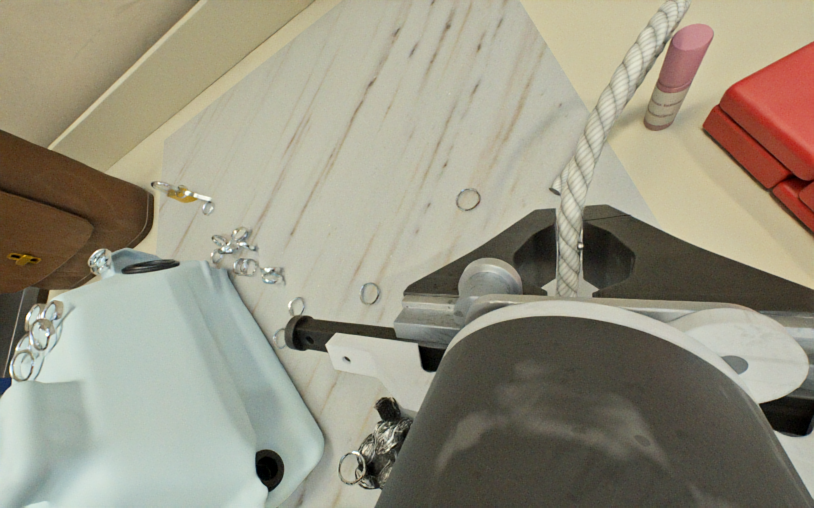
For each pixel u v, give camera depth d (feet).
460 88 0.983
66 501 0.516
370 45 1.223
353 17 1.316
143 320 0.769
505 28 0.965
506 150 0.862
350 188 1.080
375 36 1.224
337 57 1.295
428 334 0.299
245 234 1.254
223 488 0.637
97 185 1.476
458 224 0.870
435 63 1.054
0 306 2.905
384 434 0.670
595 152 0.416
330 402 0.905
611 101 0.407
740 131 0.596
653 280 0.268
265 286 1.142
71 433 0.526
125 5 1.465
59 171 1.367
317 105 1.273
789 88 0.535
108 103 1.717
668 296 0.246
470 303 0.246
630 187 0.708
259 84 1.508
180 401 0.656
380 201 1.009
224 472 0.629
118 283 0.848
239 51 1.625
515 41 0.938
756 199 0.617
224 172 1.449
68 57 1.598
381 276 0.936
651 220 0.675
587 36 0.855
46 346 0.660
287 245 1.145
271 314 1.094
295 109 1.332
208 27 1.503
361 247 0.996
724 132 0.627
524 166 0.828
